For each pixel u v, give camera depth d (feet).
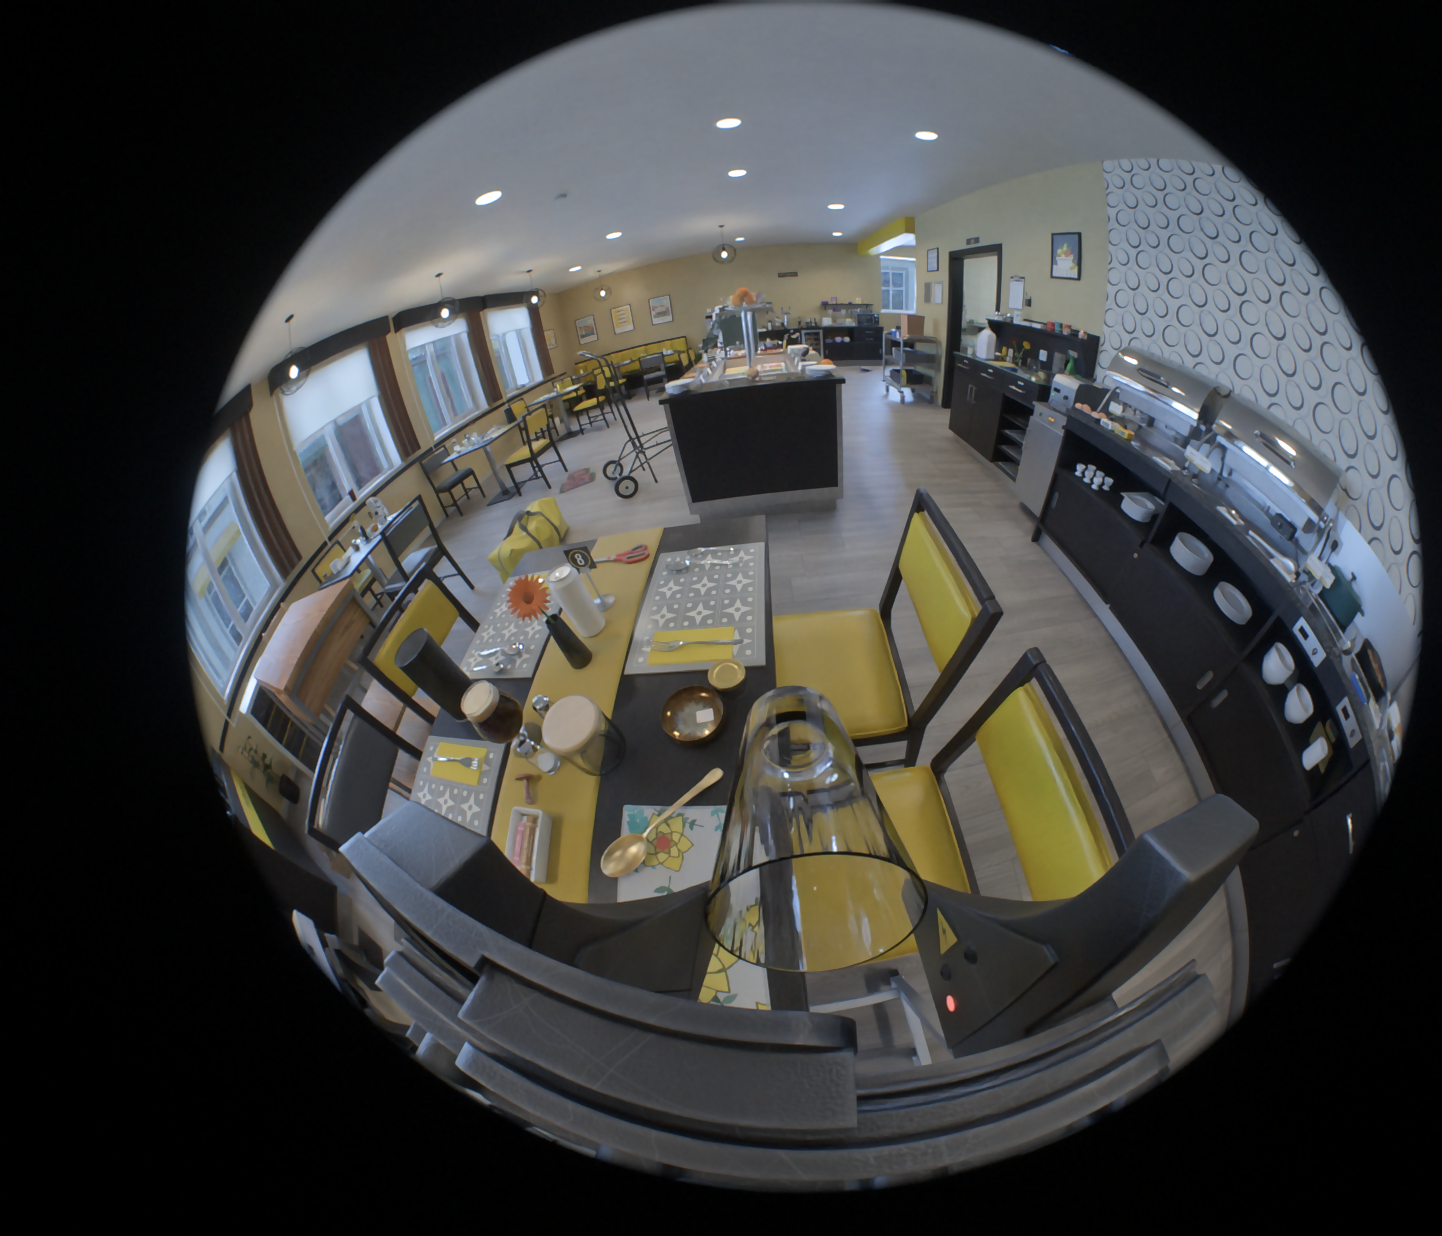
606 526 8.340
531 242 6.481
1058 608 5.536
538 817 1.422
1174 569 3.510
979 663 4.911
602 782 1.632
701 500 7.457
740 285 19.110
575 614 2.205
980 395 8.685
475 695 1.472
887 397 15.484
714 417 6.275
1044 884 1.235
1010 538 7.036
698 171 5.236
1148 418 4.087
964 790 3.641
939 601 2.453
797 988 0.916
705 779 1.632
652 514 8.532
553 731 1.447
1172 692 3.490
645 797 1.585
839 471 7.318
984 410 8.699
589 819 1.470
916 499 2.931
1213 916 1.295
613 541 3.274
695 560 2.932
